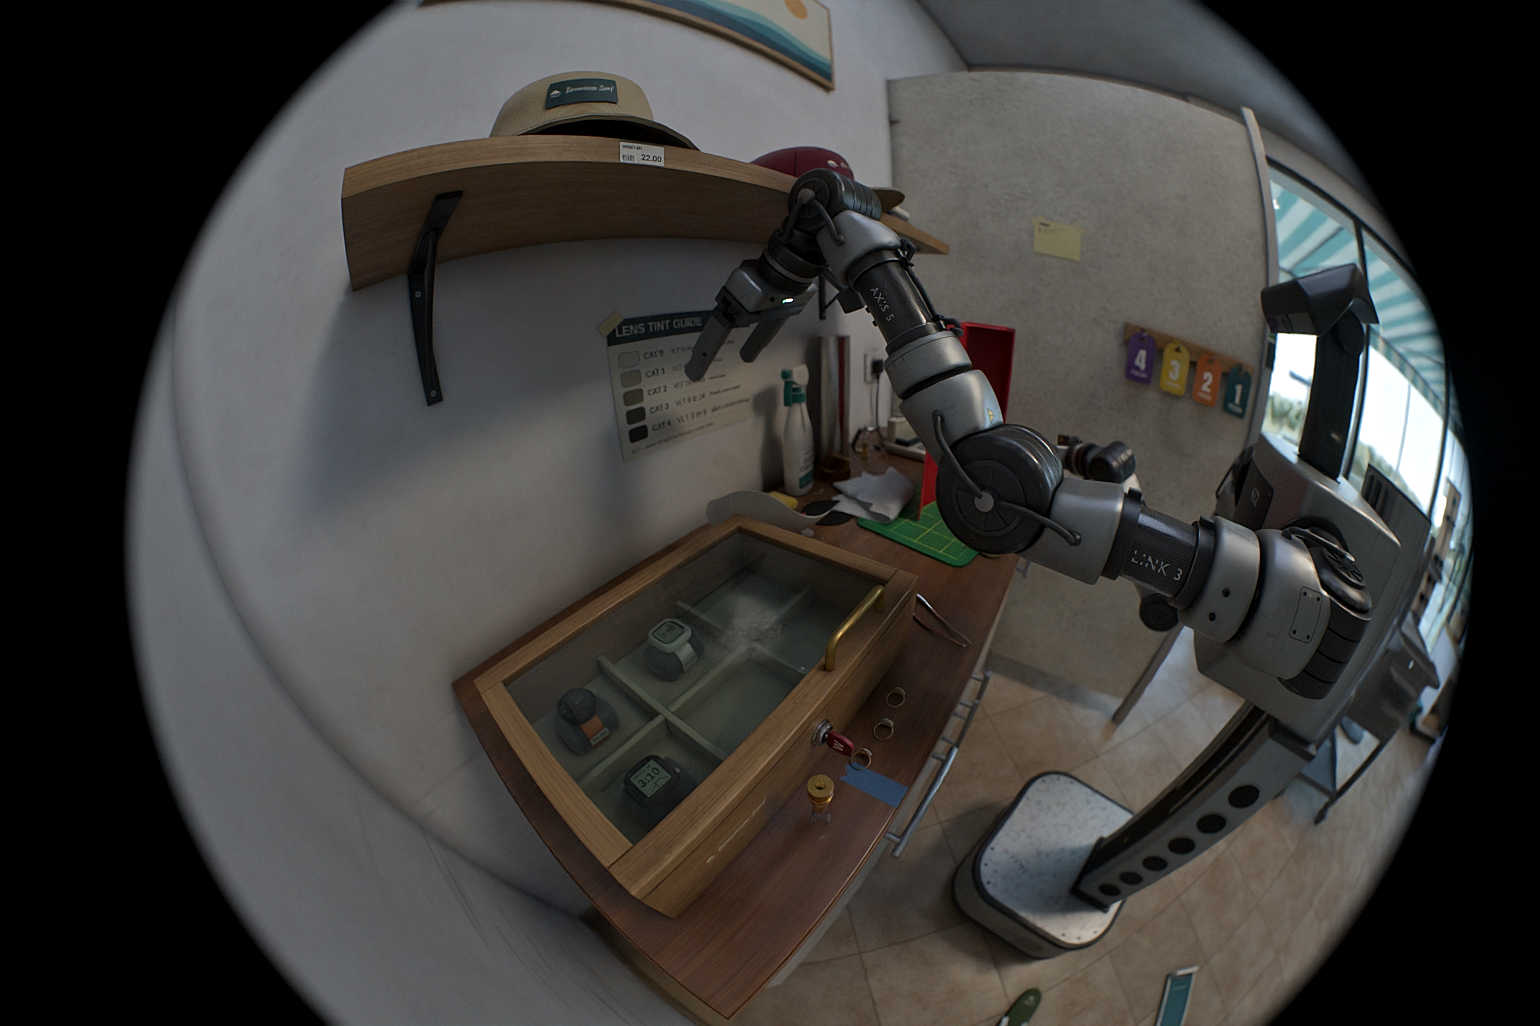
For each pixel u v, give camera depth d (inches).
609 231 15.47
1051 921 21.50
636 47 10.74
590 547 23.05
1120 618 43.31
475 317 13.41
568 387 18.87
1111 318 30.69
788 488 33.47
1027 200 29.37
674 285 21.73
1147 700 50.18
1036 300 34.79
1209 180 14.71
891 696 17.07
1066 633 49.21
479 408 15.25
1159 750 42.00
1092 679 48.95
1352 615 3.62
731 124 18.85
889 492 30.84
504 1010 5.99
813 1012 22.49
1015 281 35.08
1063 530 10.10
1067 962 21.84
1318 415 6.98
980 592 22.72
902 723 15.84
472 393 14.70
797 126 22.99
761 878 10.63
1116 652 45.18
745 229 20.00
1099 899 21.09
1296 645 5.31
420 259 8.68
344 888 4.14
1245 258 16.82
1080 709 51.80
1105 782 40.60
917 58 30.19
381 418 11.24
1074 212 27.15
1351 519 4.96
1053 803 31.94
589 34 8.19
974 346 29.66
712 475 29.85
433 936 6.90
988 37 29.71
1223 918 15.58
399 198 4.15
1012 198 30.16
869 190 12.26
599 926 29.09
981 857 28.80
